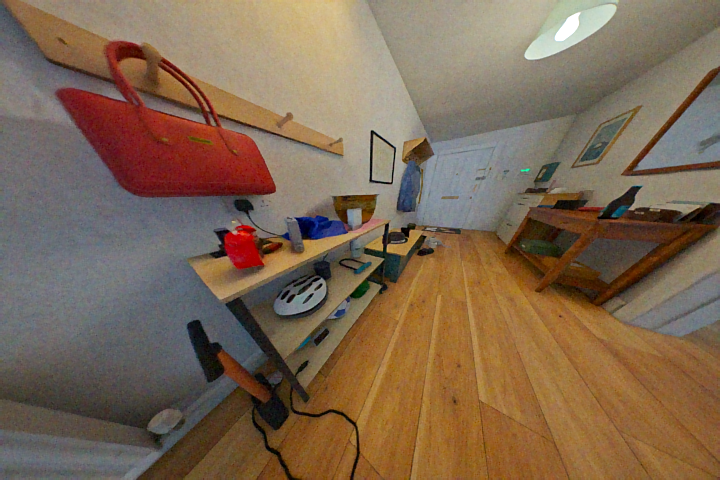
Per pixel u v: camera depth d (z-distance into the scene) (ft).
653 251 2.659
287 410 1.845
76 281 0.966
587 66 3.732
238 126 1.432
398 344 2.636
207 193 1.106
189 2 1.042
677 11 2.606
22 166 0.767
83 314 1.016
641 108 3.803
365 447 1.576
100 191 0.954
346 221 2.469
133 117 0.792
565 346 2.499
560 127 6.499
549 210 4.242
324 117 2.220
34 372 0.930
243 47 1.321
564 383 2.030
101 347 1.112
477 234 9.000
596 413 1.752
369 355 2.474
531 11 2.525
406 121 4.935
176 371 1.530
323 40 1.903
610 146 4.274
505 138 7.494
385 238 3.054
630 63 3.689
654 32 2.954
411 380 2.124
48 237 0.862
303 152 2.082
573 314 3.119
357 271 2.668
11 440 0.781
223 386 1.943
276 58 1.542
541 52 2.626
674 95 3.230
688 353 2.330
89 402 1.132
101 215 0.978
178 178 0.944
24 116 0.744
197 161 0.990
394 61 3.385
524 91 4.603
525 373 2.155
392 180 5.121
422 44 3.019
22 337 0.874
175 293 1.371
